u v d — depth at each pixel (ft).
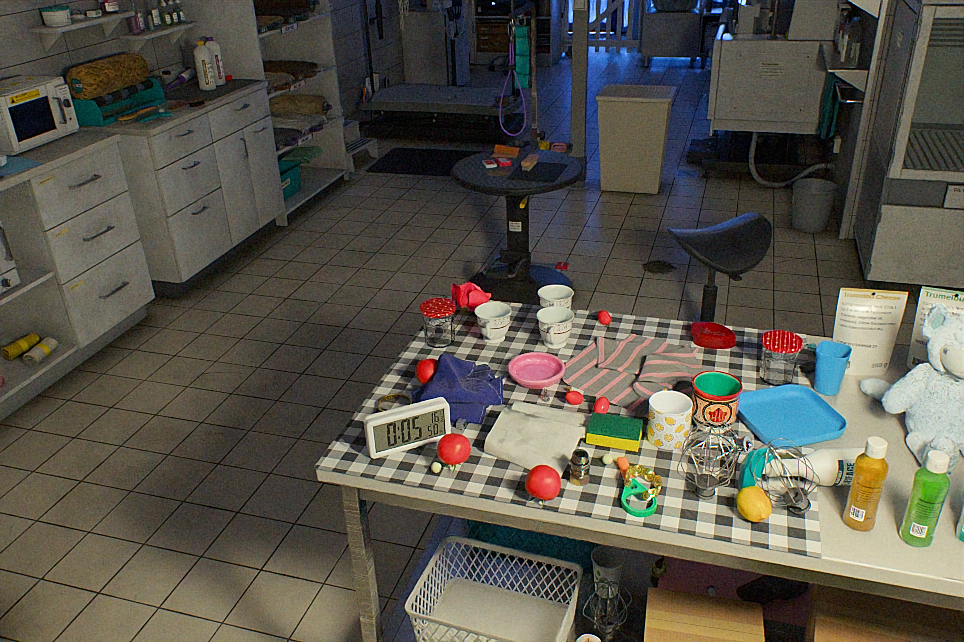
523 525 5.016
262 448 9.742
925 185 11.728
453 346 6.417
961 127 13.088
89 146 10.946
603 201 16.645
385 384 5.968
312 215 16.540
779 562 4.425
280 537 8.400
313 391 10.797
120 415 10.465
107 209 11.506
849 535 4.464
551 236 15.133
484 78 27.235
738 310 12.346
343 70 21.053
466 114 20.348
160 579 7.948
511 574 6.780
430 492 4.952
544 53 28.513
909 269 12.273
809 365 5.875
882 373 5.842
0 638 7.385
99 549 8.341
